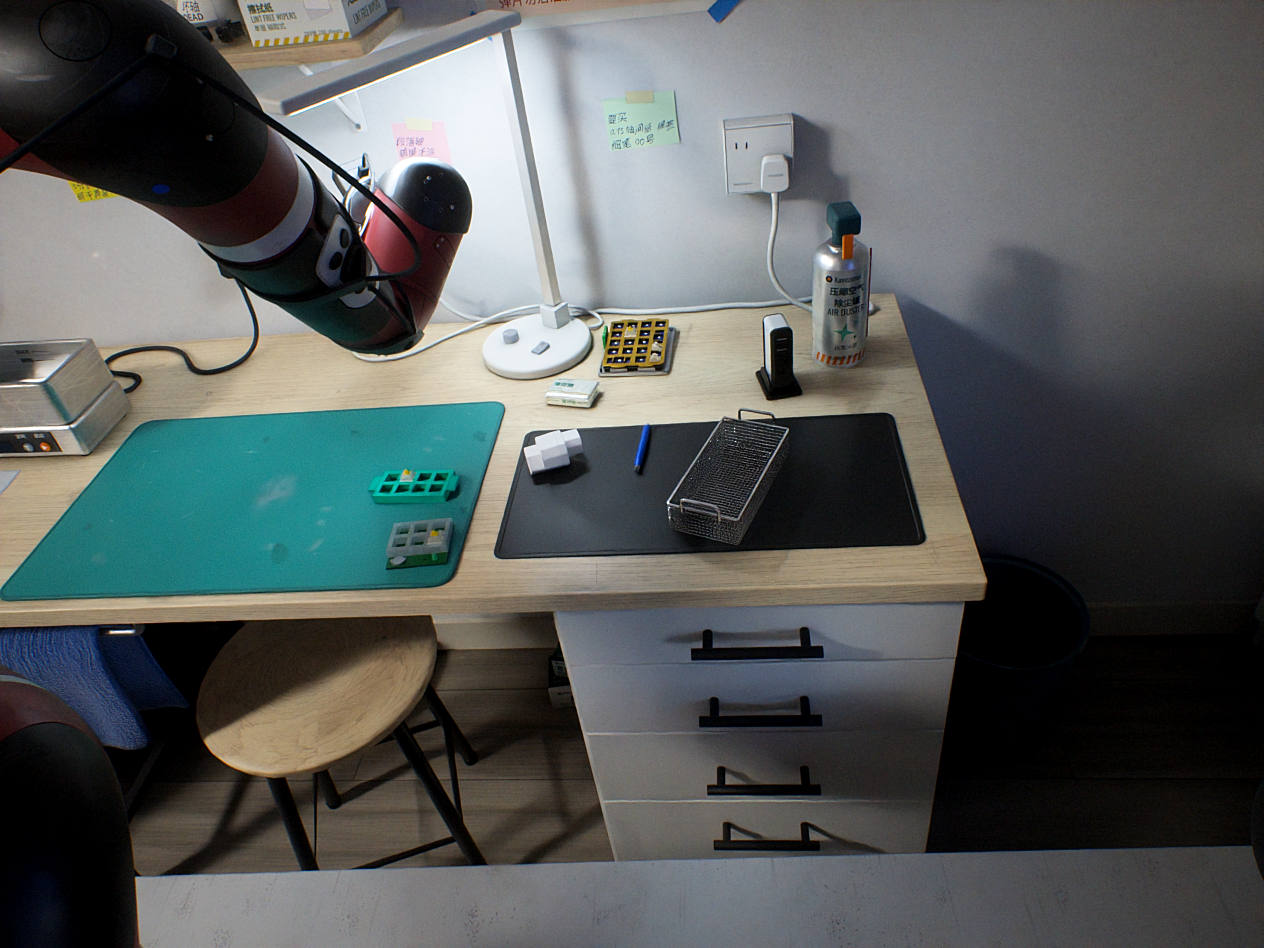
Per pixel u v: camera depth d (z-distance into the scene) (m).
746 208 1.204
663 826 1.143
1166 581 1.574
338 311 0.719
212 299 1.348
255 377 1.265
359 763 1.621
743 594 0.851
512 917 0.738
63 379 1.107
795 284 1.268
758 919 0.715
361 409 1.163
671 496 0.903
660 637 0.917
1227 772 1.425
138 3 0.457
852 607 0.871
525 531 0.944
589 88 1.121
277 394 1.223
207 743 1.129
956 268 1.237
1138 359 1.306
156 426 1.188
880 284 1.259
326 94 0.853
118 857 0.480
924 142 1.134
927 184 1.167
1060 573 1.580
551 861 1.435
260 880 0.789
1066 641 1.428
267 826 1.543
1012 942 0.681
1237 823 1.362
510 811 1.512
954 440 1.417
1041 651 1.508
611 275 1.278
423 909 0.752
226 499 1.045
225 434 1.154
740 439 1.009
